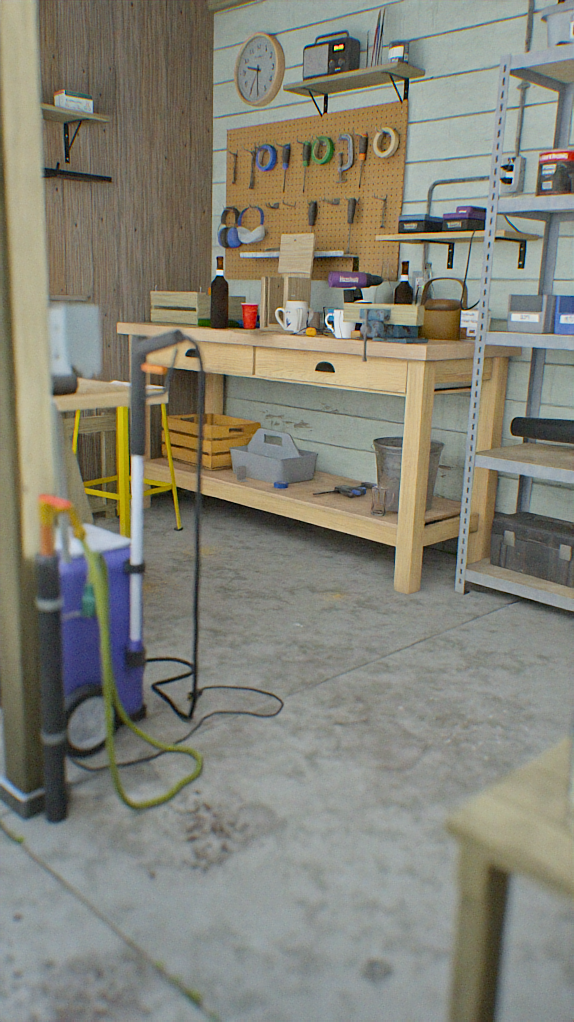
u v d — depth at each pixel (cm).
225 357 373.0
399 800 188.7
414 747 211.1
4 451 161.7
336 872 164.5
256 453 405.9
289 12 392.8
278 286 382.9
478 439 343.4
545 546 306.5
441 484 372.4
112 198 406.1
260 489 372.3
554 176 287.6
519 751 210.9
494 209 289.4
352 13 369.7
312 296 408.3
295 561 356.3
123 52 396.1
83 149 391.3
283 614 296.5
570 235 316.6
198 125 431.8
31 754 176.4
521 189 325.2
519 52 319.7
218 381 453.5
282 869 164.9
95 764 199.3
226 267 443.1
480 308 298.6
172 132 422.1
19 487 162.9
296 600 310.5
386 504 342.1
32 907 153.1
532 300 310.8
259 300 433.5
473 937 106.1
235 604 304.7
